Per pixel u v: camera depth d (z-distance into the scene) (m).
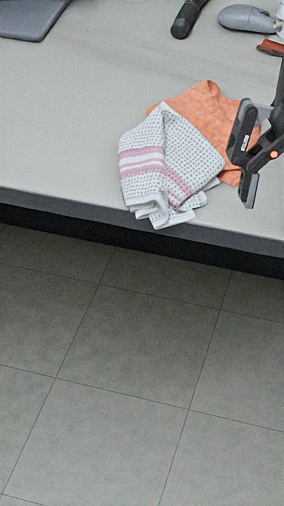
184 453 1.880
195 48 1.601
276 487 1.821
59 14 1.673
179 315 2.162
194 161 1.302
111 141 1.402
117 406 1.968
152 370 2.040
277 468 1.853
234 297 2.204
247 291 2.219
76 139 1.406
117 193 1.311
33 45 1.610
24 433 1.917
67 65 1.561
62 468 1.855
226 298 2.202
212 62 1.567
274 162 1.363
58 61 1.571
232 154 0.855
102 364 2.053
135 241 2.305
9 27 1.624
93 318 2.155
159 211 1.270
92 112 1.459
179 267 2.280
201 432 1.918
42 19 1.644
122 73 1.543
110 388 2.004
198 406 1.967
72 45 1.609
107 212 1.300
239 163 0.861
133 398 1.983
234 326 2.136
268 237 1.247
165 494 1.810
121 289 2.225
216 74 1.540
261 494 1.810
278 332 2.122
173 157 1.301
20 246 2.338
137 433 1.917
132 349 2.085
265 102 1.478
